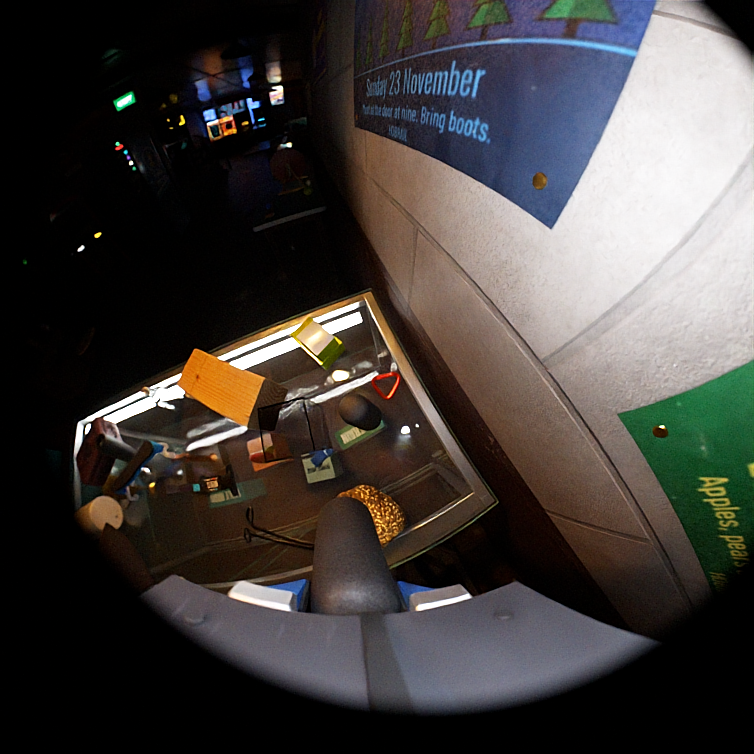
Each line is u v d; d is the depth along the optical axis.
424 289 0.279
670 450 0.053
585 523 0.116
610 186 0.060
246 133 5.166
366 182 0.337
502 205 0.118
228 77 2.046
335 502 0.121
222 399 0.221
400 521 0.212
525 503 0.226
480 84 0.082
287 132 4.082
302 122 4.578
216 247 1.837
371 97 0.194
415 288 0.308
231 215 2.307
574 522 0.131
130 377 0.733
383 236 0.357
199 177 2.338
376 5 0.089
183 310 1.265
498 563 0.621
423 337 0.360
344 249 1.062
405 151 0.187
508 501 0.285
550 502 0.166
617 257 0.070
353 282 1.200
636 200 0.053
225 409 0.214
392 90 0.153
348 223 0.663
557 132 0.067
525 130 0.079
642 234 0.056
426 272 0.254
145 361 0.873
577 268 0.091
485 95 0.085
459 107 0.104
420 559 0.517
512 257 0.129
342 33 0.174
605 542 0.090
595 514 0.104
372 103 0.199
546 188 0.087
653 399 0.064
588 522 0.112
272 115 5.435
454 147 0.128
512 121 0.082
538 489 0.183
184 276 1.499
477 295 0.179
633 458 0.075
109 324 0.858
